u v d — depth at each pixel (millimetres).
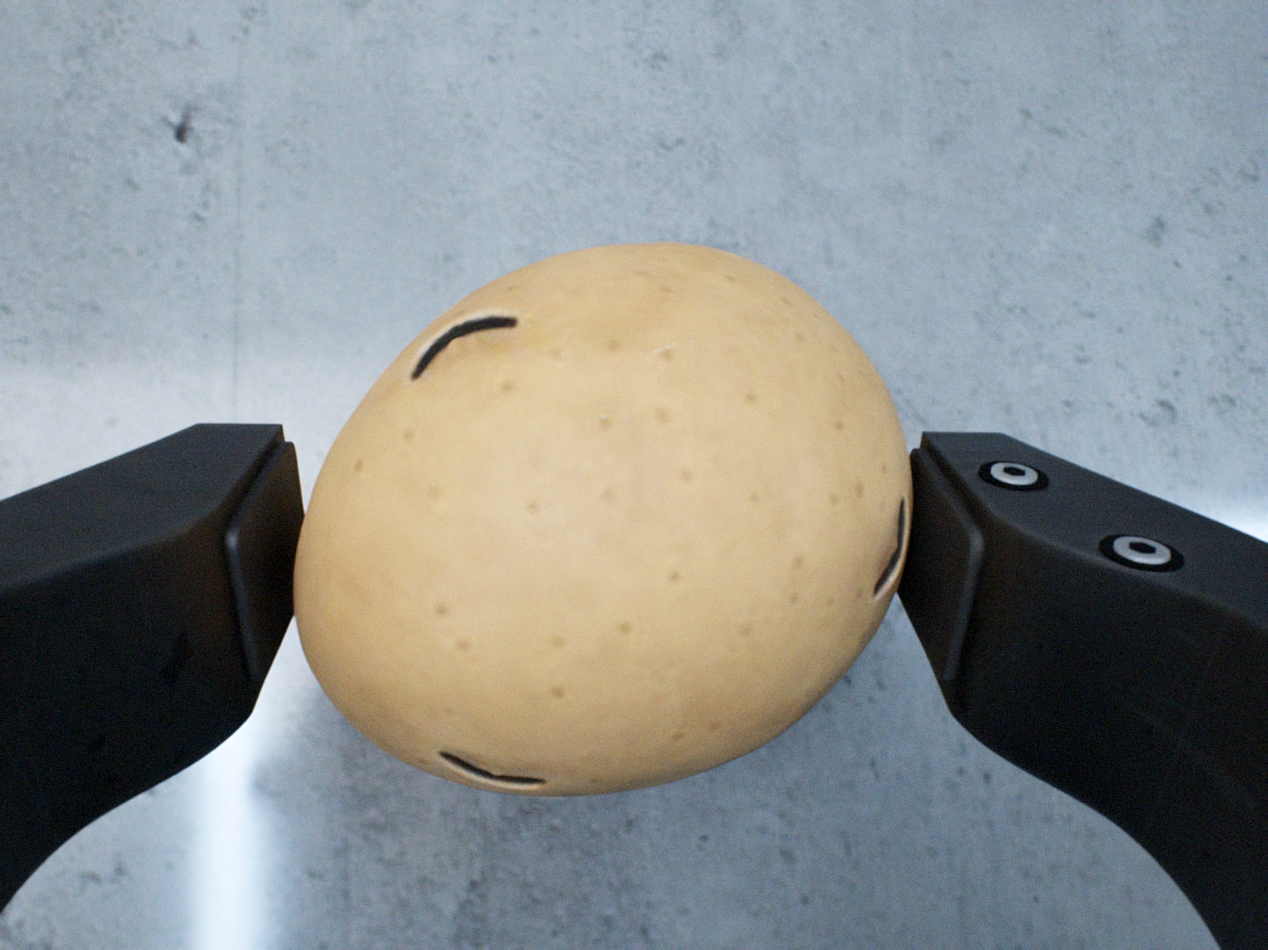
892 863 169
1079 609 80
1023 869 170
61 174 178
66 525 78
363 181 182
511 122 186
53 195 177
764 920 165
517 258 182
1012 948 168
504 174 184
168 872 160
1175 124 197
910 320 186
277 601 94
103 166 179
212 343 175
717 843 167
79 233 176
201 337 175
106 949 157
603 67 190
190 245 178
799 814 169
